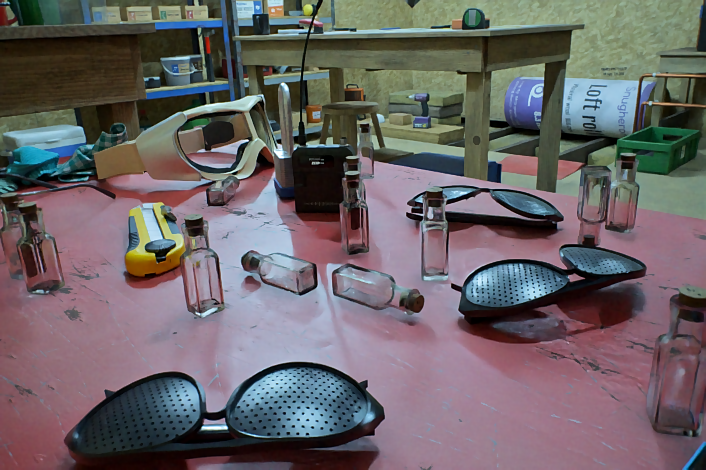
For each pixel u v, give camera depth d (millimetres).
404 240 495
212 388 302
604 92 4087
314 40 2378
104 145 762
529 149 4293
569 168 3353
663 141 3566
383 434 263
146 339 353
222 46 4194
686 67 3506
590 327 346
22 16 1122
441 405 281
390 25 5352
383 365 316
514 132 4865
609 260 371
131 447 230
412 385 297
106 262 474
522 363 313
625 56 4286
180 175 687
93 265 469
